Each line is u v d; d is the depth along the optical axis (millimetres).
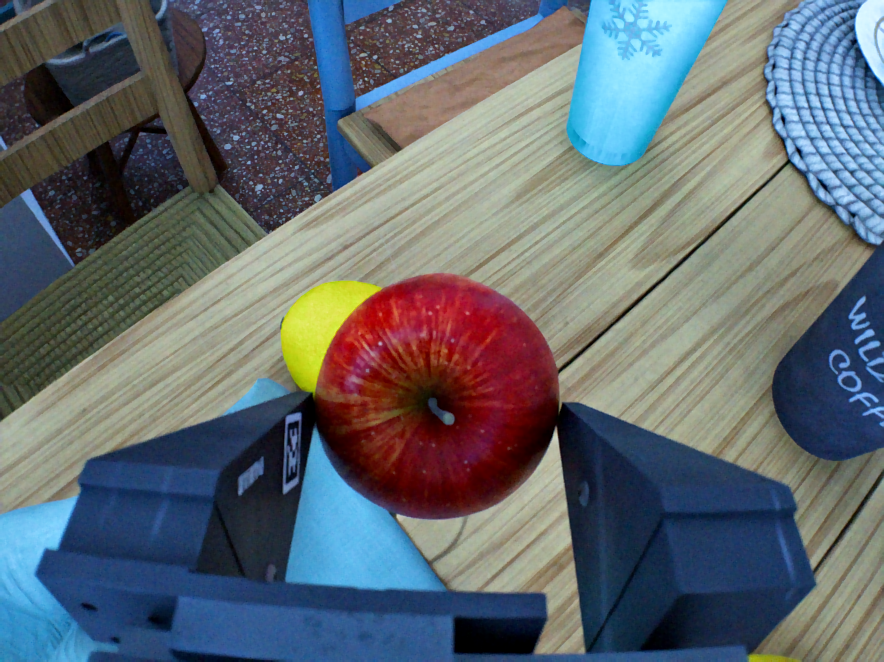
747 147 407
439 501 179
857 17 447
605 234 368
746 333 344
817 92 429
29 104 1007
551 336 337
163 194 1276
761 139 412
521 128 401
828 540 293
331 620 89
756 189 392
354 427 177
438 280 192
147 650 88
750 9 479
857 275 258
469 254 357
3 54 469
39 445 295
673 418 320
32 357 629
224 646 84
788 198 390
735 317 348
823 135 408
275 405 172
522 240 363
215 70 1442
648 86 328
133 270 677
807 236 377
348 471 182
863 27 442
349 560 280
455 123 400
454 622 91
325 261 350
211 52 1470
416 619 89
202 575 92
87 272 674
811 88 425
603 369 330
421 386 186
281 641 86
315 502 286
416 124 752
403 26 1536
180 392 313
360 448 177
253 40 1493
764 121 420
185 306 334
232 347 325
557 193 379
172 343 324
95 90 934
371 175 378
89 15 502
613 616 131
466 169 384
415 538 288
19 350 630
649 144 402
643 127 359
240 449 124
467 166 385
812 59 442
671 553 102
